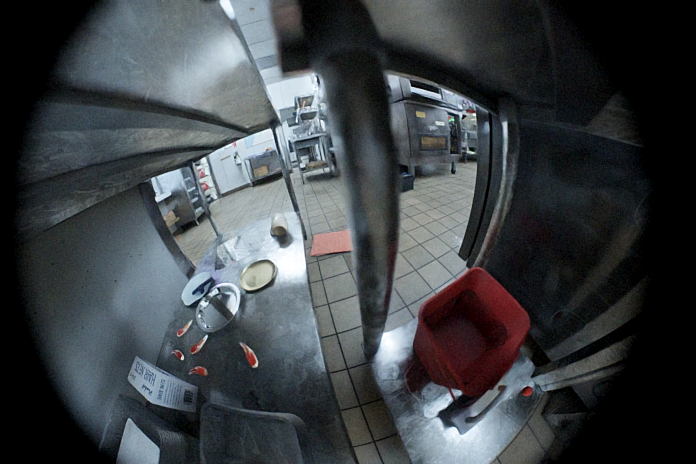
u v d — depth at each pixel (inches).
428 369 6.94
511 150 4.69
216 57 3.46
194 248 54.83
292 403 5.96
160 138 7.79
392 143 2.84
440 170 89.91
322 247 39.40
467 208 41.68
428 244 32.68
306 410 5.41
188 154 18.80
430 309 8.94
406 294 23.36
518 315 3.75
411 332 11.62
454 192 54.82
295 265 21.85
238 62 5.19
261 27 29.33
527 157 4.58
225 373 7.50
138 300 7.37
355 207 3.71
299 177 140.57
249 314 14.81
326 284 29.42
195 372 6.01
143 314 7.23
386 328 18.98
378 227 3.73
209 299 16.66
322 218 55.27
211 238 60.45
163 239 17.42
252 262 24.00
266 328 13.14
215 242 33.78
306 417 4.79
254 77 7.27
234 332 12.37
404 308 21.13
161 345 7.00
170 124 6.42
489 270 11.93
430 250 30.84
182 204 74.11
